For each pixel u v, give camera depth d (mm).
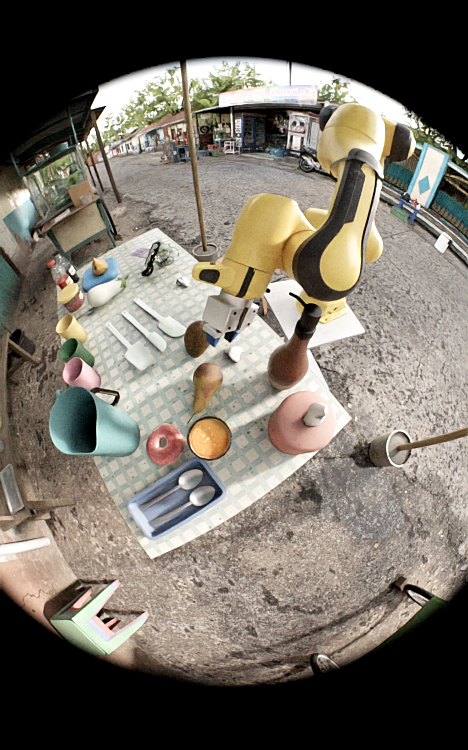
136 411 481
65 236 1353
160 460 408
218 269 293
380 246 394
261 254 276
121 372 526
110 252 803
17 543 452
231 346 550
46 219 1057
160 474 418
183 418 473
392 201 3070
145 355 529
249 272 289
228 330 353
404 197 2539
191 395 496
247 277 294
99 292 579
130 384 511
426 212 2703
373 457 1007
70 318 527
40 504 646
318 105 2088
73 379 464
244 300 333
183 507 372
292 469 418
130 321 589
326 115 154
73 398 329
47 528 807
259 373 516
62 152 622
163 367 529
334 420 350
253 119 4224
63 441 293
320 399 366
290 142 3621
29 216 2545
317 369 1290
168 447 420
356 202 169
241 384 505
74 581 623
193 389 502
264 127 4765
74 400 334
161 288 656
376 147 132
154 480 412
